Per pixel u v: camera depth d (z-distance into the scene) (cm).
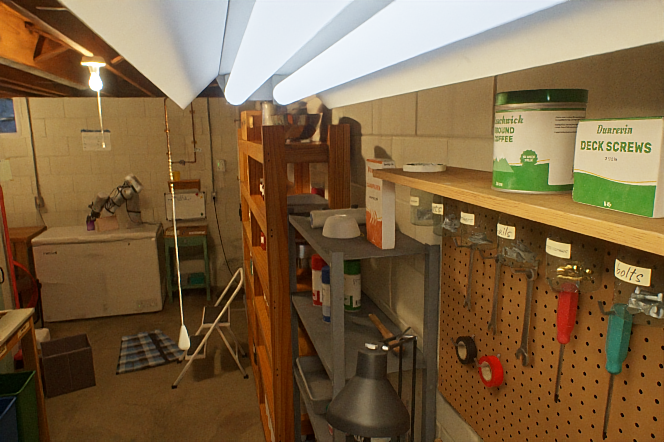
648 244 42.5
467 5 19.5
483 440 108.7
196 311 501.8
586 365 76.3
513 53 30.4
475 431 111.9
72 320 483.0
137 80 390.1
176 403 331.5
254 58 31.4
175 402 332.8
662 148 46.6
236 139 558.4
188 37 32.5
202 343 349.3
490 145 103.3
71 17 205.9
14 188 512.3
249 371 374.2
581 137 57.6
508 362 97.2
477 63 34.5
